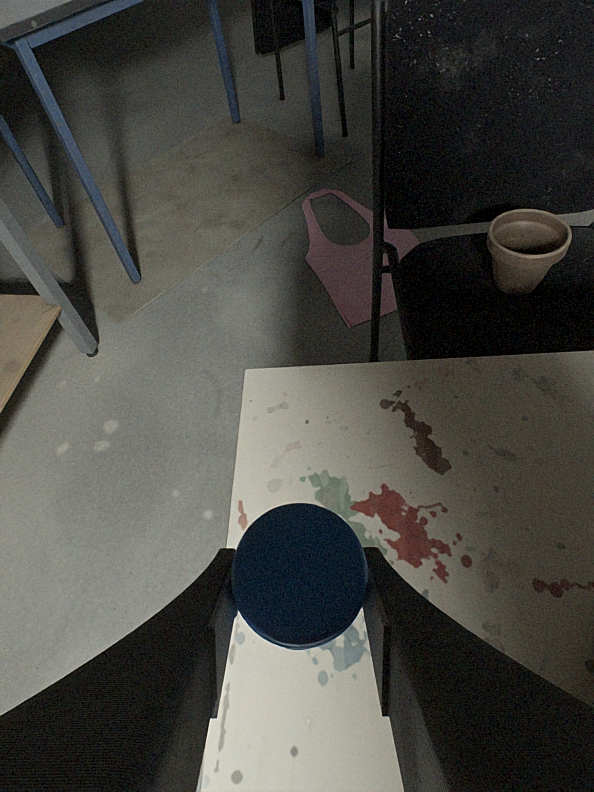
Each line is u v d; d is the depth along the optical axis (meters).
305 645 0.087
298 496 0.369
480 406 0.398
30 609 1.059
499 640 0.301
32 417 1.362
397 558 0.336
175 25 3.012
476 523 0.344
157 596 1.047
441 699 0.059
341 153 1.983
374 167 0.875
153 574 1.076
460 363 0.425
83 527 1.156
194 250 1.707
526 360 0.420
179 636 0.074
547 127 0.810
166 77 2.582
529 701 0.059
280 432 0.403
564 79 0.763
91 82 2.643
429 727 0.057
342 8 2.894
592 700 0.279
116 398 1.371
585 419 0.382
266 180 1.914
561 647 0.296
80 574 1.092
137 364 1.436
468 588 0.320
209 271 1.644
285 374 0.438
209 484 1.188
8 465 1.278
